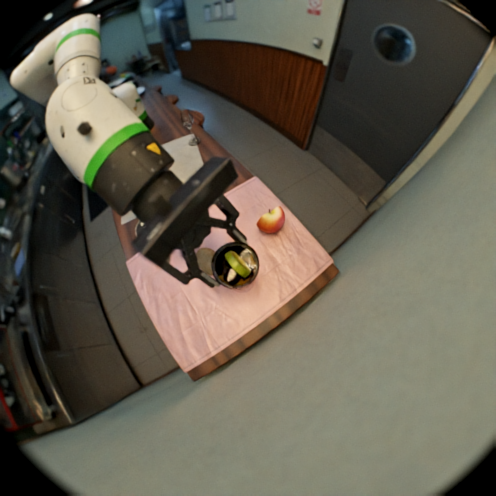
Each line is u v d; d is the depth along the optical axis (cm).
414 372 5.2
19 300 42.4
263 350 31.0
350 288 27.7
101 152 11.9
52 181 111.0
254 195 49.1
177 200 14.6
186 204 14.2
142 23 208.3
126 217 46.8
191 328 36.7
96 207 170.9
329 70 100.7
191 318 37.5
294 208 170.0
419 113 69.8
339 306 24.3
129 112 13.6
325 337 18.3
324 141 167.6
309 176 185.2
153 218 14.3
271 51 120.1
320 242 157.8
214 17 111.5
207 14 110.9
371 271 26.1
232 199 48.6
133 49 290.7
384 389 5.9
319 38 78.7
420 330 7.4
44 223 87.5
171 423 15.9
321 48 86.2
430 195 27.2
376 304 15.6
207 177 15.2
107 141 11.8
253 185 50.4
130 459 6.8
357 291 23.7
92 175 12.7
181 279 22.1
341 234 160.9
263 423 9.4
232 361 37.7
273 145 202.6
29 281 53.0
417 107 68.0
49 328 55.3
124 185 14.3
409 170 104.1
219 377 30.0
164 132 61.6
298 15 67.9
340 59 85.6
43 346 43.2
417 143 86.2
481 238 6.5
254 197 48.9
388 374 6.7
